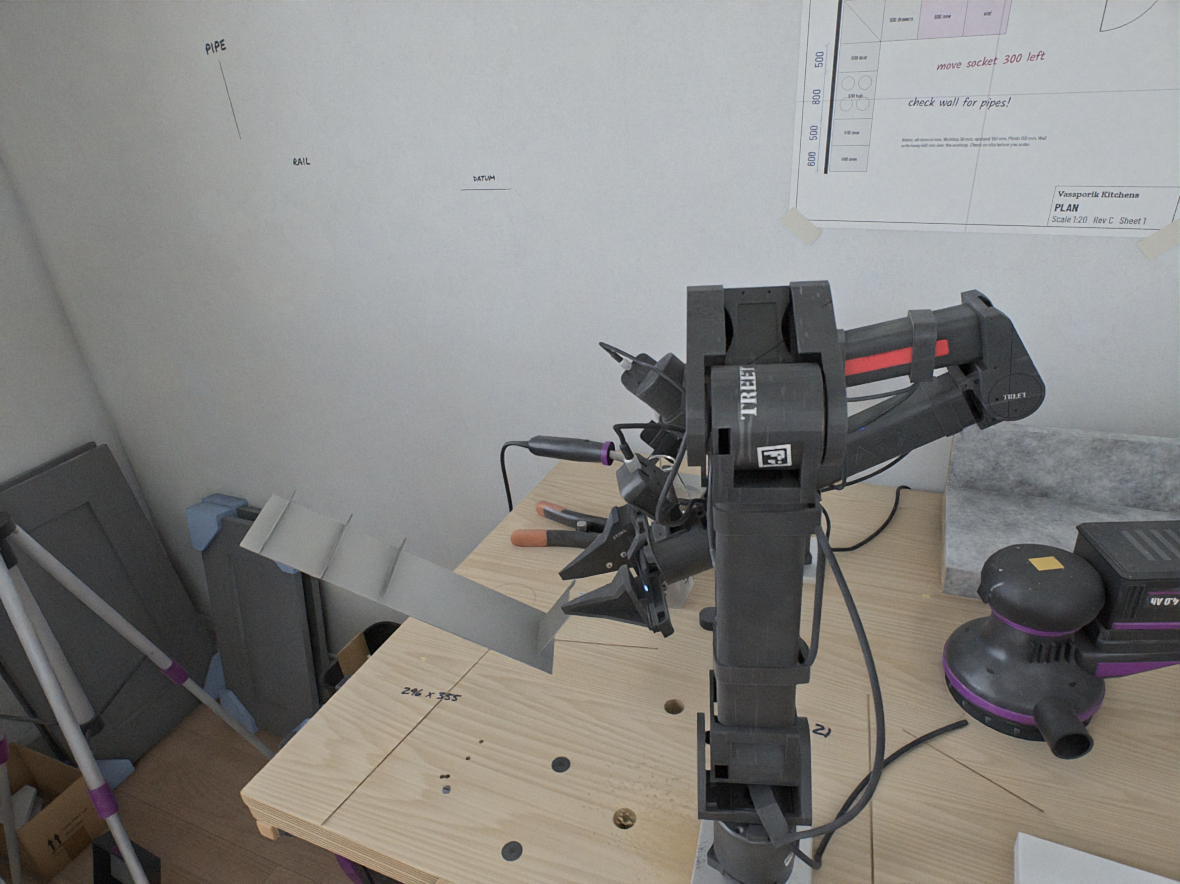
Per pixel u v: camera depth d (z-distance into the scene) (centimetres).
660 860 58.9
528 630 73.9
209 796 171.2
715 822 55.1
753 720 50.5
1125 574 60.2
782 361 44.4
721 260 103.1
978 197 87.1
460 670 79.6
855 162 90.7
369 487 155.2
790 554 43.7
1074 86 78.9
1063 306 88.6
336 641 187.0
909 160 88.3
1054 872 53.9
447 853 60.9
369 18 108.3
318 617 172.5
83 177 148.5
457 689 77.2
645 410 119.1
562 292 115.6
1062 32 77.4
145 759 182.4
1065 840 57.8
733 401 39.8
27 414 166.6
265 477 168.4
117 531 177.5
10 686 162.0
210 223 139.9
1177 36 73.9
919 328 74.0
